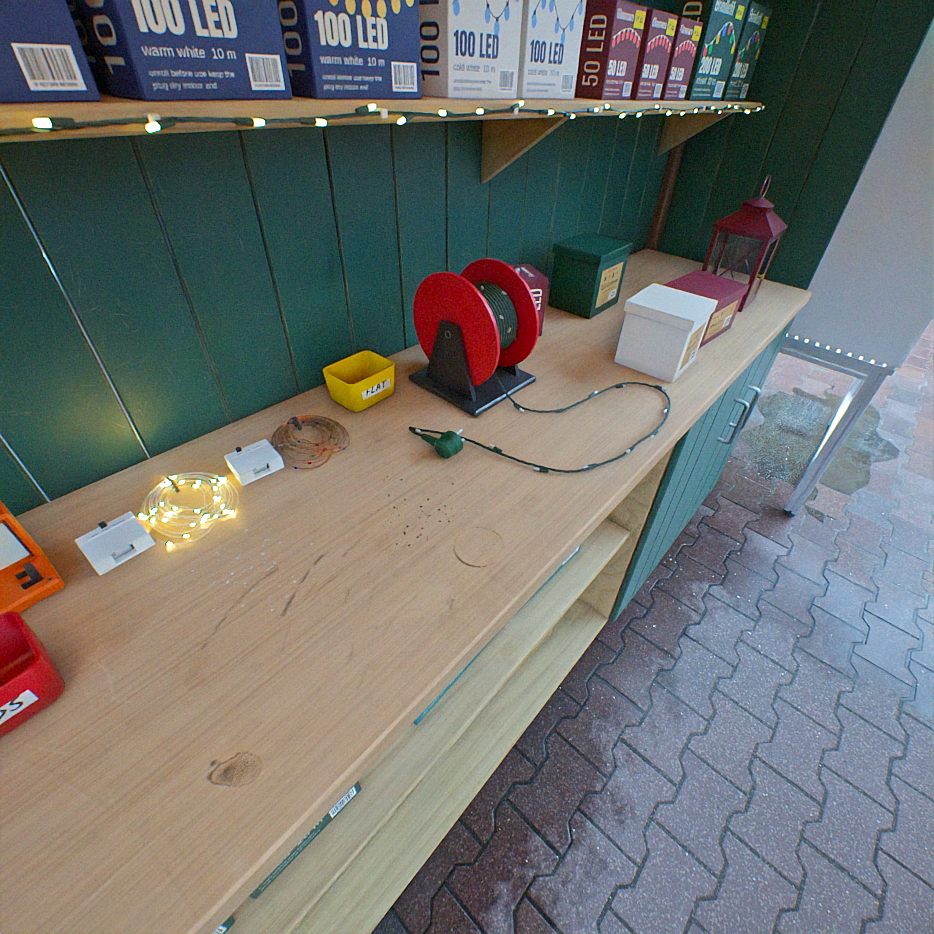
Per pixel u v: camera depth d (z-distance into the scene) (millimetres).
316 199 699
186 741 402
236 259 651
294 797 375
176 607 499
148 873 335
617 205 1369
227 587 521
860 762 1209
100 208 519
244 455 663
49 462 590
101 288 552
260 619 493
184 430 703
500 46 597
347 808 697
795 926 965
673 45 888
